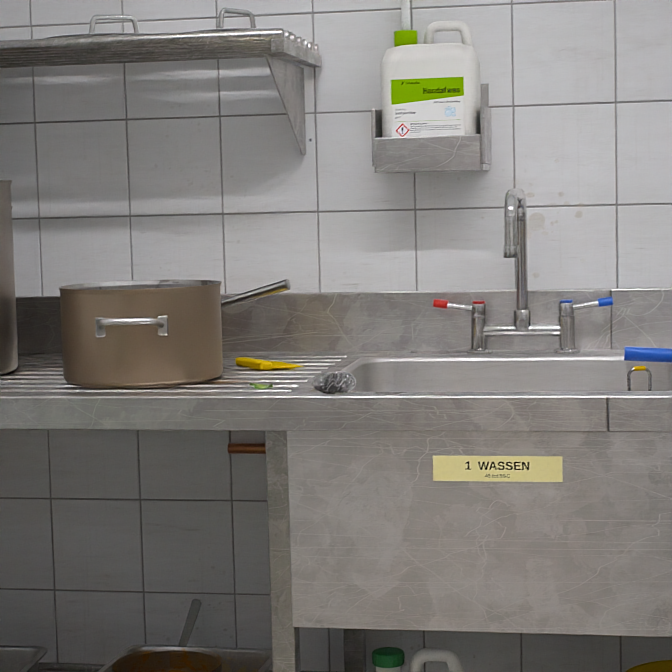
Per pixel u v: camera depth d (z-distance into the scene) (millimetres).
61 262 3281
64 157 3258
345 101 3141
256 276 3207
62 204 3269
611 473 2377
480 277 3124
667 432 2356
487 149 3001
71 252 3275
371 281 3165
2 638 3384
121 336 2602
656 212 3051
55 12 3233
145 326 2601
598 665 3153
